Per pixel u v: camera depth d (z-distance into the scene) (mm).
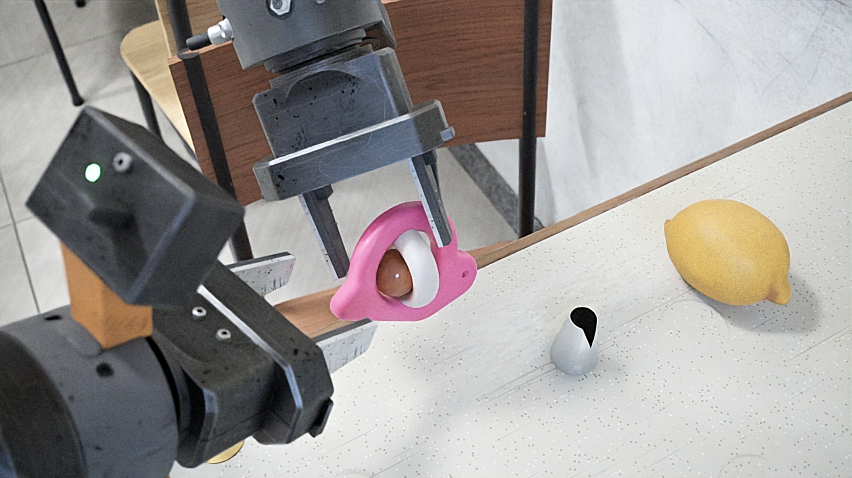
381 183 1728
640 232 660
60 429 283
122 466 304
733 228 571
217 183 828
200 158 800
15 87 1947
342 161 458
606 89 1162
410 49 827
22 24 2111
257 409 365
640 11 1027
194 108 766
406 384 572
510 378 574
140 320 314
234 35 444
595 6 1108
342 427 551
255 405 361
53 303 1535
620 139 1179
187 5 885
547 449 539
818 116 748
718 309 610
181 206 265
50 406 284
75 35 2078
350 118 453
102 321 297
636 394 565
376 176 1742
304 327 958
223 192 293
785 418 552
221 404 338
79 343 304
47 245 1627
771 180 696
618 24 1078
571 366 569
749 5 862
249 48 437
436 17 810
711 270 574
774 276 567
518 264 640
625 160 1188
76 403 290
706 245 575
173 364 336
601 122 1207
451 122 899
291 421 366
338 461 535
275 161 462
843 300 614
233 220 288
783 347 588
